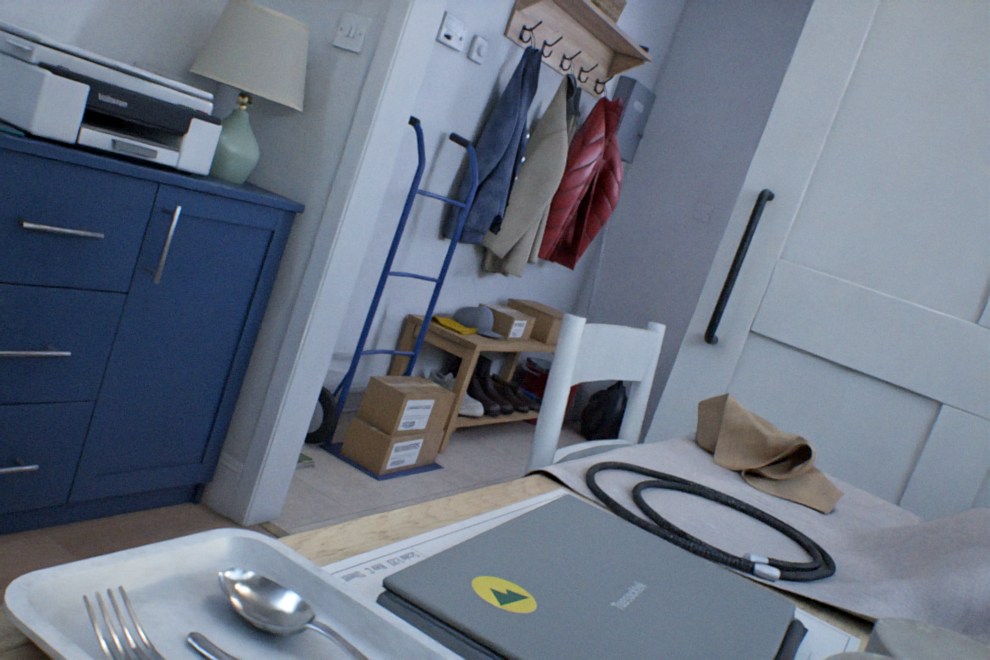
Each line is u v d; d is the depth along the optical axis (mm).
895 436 1568
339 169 2216
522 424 4412
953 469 1515
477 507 777
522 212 3793
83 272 1801
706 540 907
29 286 1714
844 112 1625
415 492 2998
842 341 1605
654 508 956
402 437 3060
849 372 1607
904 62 1581
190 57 2321
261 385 2324
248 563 527
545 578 614
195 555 500
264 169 2344
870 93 1606
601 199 4271
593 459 1036
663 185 4736
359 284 3264
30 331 1750
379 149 2228
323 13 2269
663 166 4740
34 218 1672
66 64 1685
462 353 3463
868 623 832
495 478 3437
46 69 1623
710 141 4626
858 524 1213
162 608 465
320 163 2257
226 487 2345
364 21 2197
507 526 686
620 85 4389
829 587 874
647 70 4627
